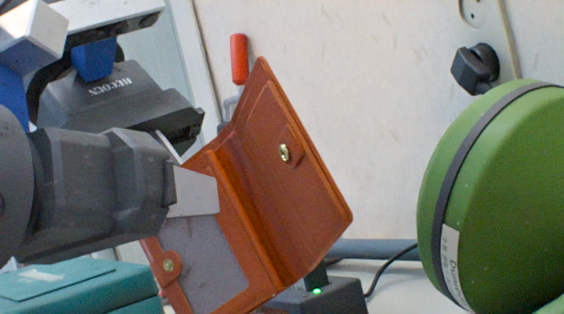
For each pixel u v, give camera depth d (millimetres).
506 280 712
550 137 700
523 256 701
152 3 727
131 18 716
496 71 959
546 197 692
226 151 690
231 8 1370
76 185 510
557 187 694
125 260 2319
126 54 2342
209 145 700
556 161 697
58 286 991
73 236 531
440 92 1055
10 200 476
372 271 1089
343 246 1111
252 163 668
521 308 742
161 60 2383
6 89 529
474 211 692
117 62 789
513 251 700
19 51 518
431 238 720
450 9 996
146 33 2368
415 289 966
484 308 732
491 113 711
